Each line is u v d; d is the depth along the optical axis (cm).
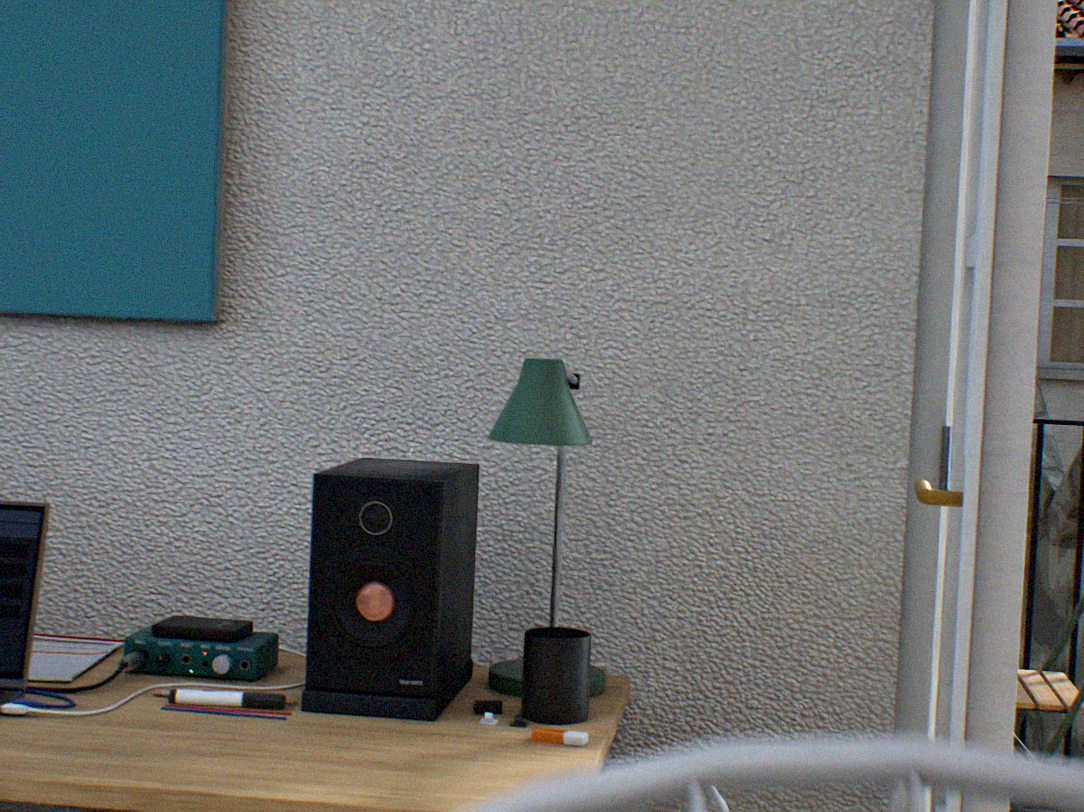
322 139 247.2
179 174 246.3
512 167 244.0
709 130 240.4
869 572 240.4
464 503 221.6
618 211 242.4
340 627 208.4
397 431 247.7
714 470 242.4
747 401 241.4
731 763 27.2
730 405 241.7
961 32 238.3
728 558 242.7
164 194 246.7
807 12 238.0
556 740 200.0
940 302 240.3
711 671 243.7
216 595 252.2
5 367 254.6
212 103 245.1
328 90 246.8
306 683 210.2
